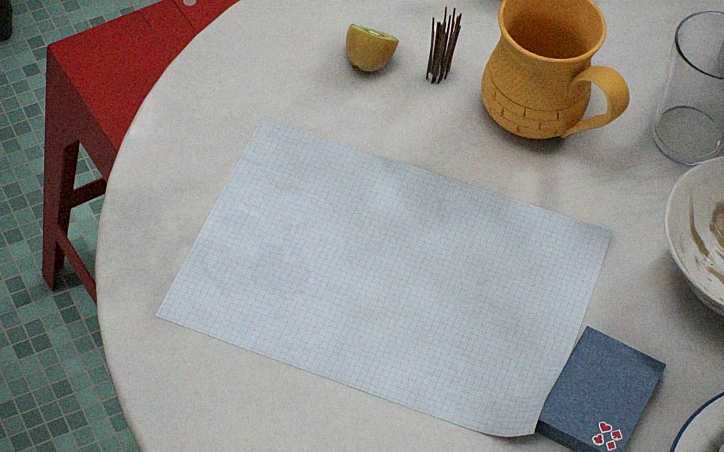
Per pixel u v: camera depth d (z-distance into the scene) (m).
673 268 1.208
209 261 1.175
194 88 1.277
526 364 1.144
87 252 2.080
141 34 1.700
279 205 1.212
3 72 2.256
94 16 2.337
